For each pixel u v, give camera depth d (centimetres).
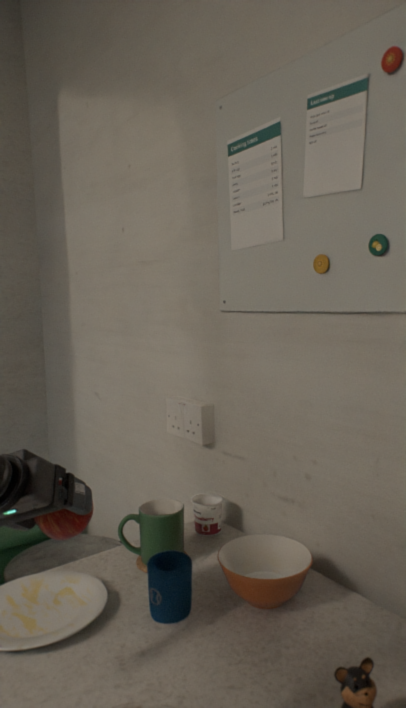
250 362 108.2
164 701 65.9
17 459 64.7
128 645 76.2
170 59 122.6
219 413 117.9
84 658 73.9
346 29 84.7
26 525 72.5
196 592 88.9
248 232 104.0
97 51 149.7
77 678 70.2
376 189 81.0
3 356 193.6
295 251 94.8
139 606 85.5
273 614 82.6
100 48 148.2
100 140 152.7
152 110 130.2
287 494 102.5
